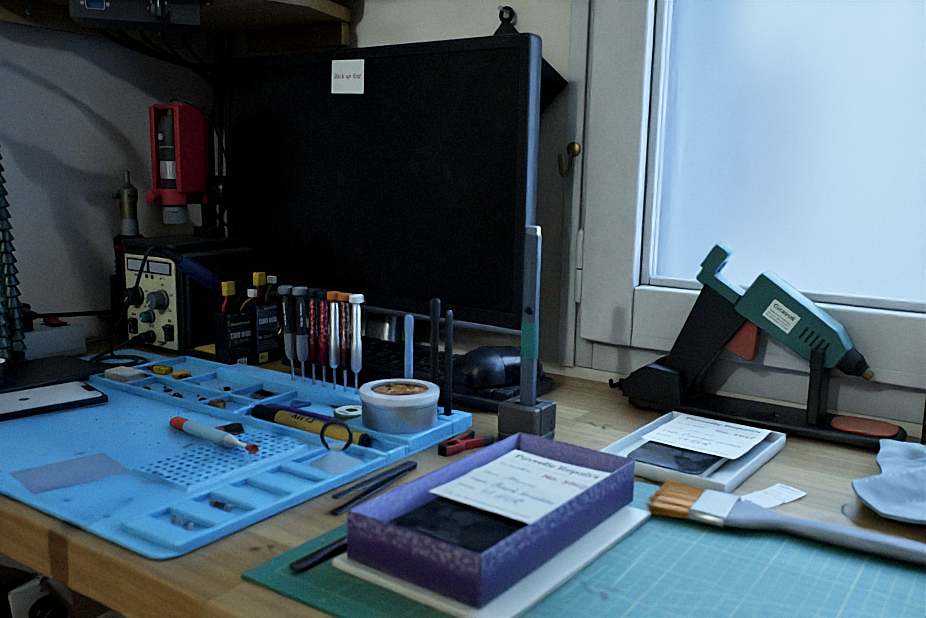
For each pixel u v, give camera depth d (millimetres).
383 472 692
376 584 521
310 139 1111
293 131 1129
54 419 832
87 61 1160
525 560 520
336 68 1063
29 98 1102
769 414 847
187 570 541
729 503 629
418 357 1007
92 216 1190
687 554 570
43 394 879
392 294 1056
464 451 772
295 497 642
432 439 782
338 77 1063
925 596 522
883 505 636
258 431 795
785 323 837
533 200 927
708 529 610
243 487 669
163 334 1114
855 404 875
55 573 600
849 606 508
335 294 891
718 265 869
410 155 1010
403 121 1011
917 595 523
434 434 784
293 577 528
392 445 758
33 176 1117
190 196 1144
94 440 773
